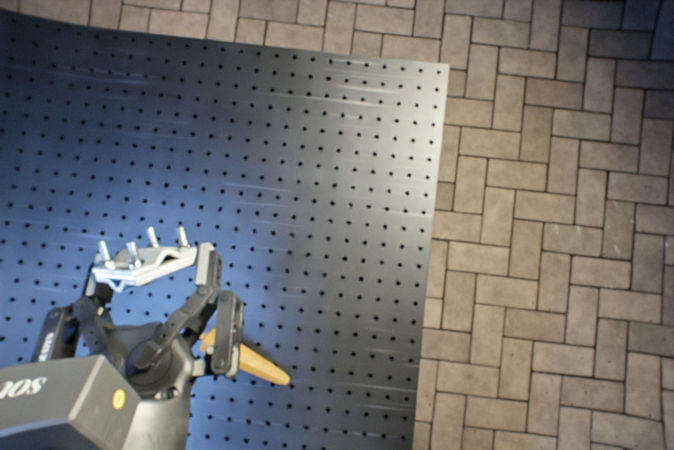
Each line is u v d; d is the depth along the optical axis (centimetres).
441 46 141.9
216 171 53.3
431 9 142.7
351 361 51.5
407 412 51.0
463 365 133.4
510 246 136.8
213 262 30.8
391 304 52.0
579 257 136.2
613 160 138.8
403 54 141.4
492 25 142.4
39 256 52.3
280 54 54.6
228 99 54.1
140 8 142.2
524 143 139.2
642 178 138.4
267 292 52.1
